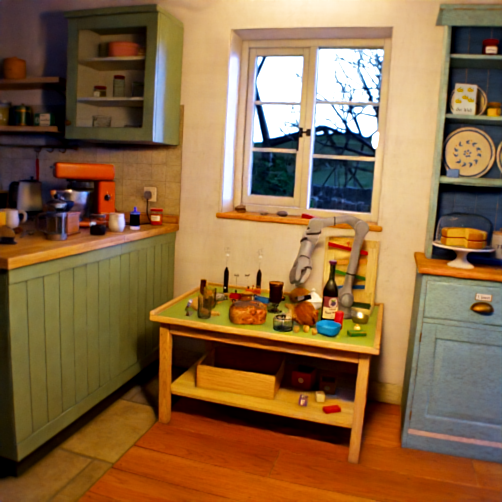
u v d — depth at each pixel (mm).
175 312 2227
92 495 1698
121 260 2279
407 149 2431
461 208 2380
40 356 1765
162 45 2448
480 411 2038
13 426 1656
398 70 2395
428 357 2073
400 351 2566
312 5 2473
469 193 2361
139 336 2518
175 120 2687
